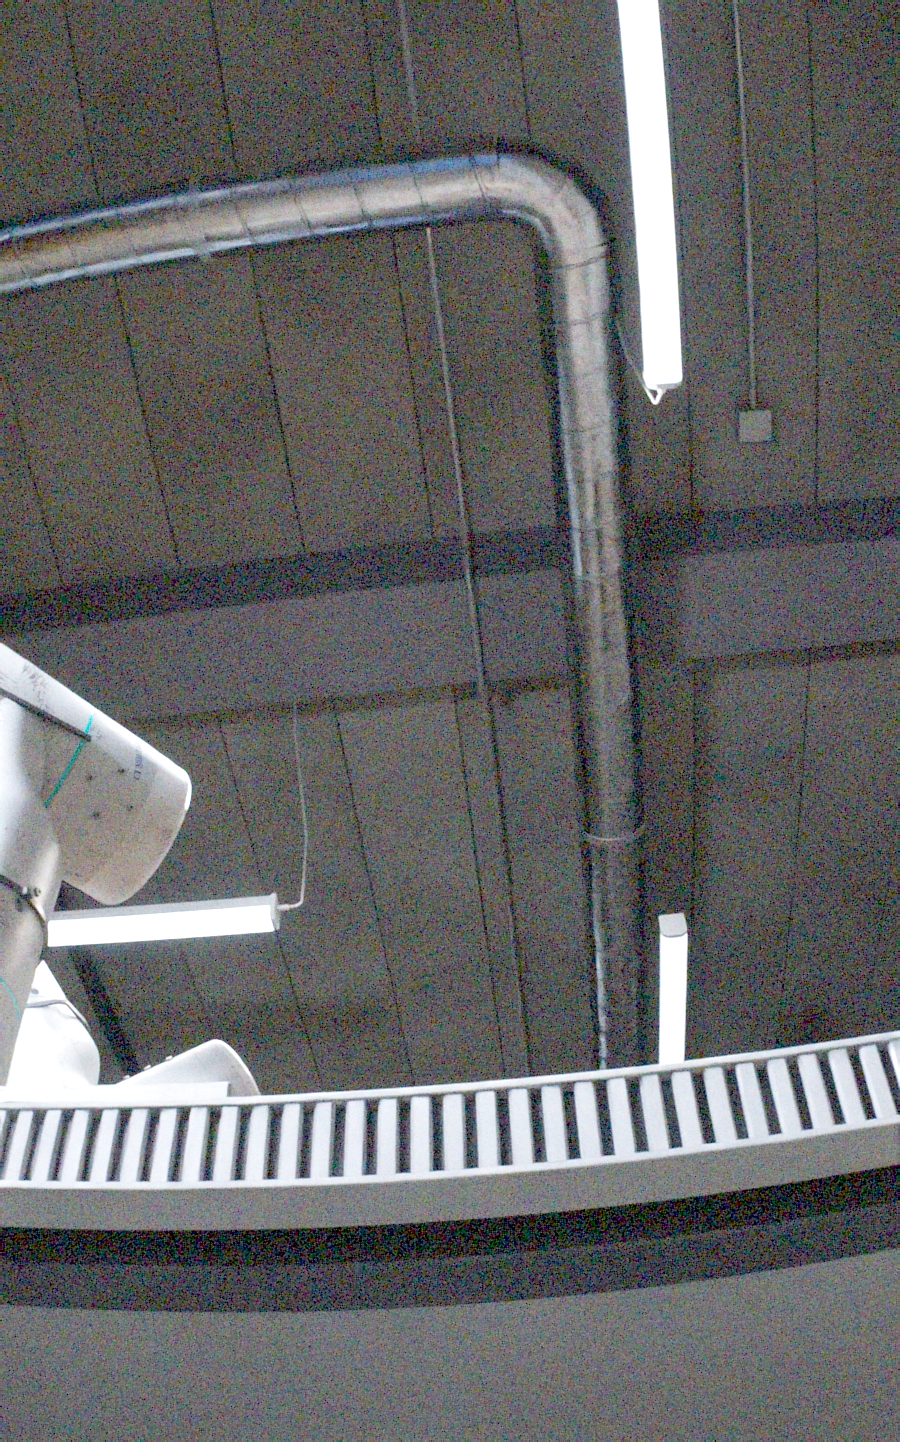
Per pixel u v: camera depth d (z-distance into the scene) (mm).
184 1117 471
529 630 3775
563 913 4840
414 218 2665
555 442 3034
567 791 4492
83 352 3498
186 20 2942
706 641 3811
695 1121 444
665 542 3722
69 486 3750
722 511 3847
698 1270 462
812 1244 456
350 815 4531
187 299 3423
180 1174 448
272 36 2986
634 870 3798
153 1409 627
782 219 3317
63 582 3948
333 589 3708
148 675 3829
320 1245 459
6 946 695
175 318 3455
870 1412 668
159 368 3543
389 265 3391
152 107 3083
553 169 2609
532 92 3104
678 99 3114
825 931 4958
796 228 3332
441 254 3377
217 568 3905
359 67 3050
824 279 3421
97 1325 562
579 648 3348
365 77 3068
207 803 4485
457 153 2597
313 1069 5360
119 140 3132
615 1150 439
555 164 2614
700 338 3534
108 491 3767
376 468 3759
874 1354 611
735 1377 613
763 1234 448
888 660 4201
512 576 3667
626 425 3004
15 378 3531
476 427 3690
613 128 3166
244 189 2613
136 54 2989
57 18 2904
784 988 5149
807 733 4373
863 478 3800
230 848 4610
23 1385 615
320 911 4803
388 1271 453
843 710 4320
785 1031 5315
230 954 4933
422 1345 571
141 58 2997
